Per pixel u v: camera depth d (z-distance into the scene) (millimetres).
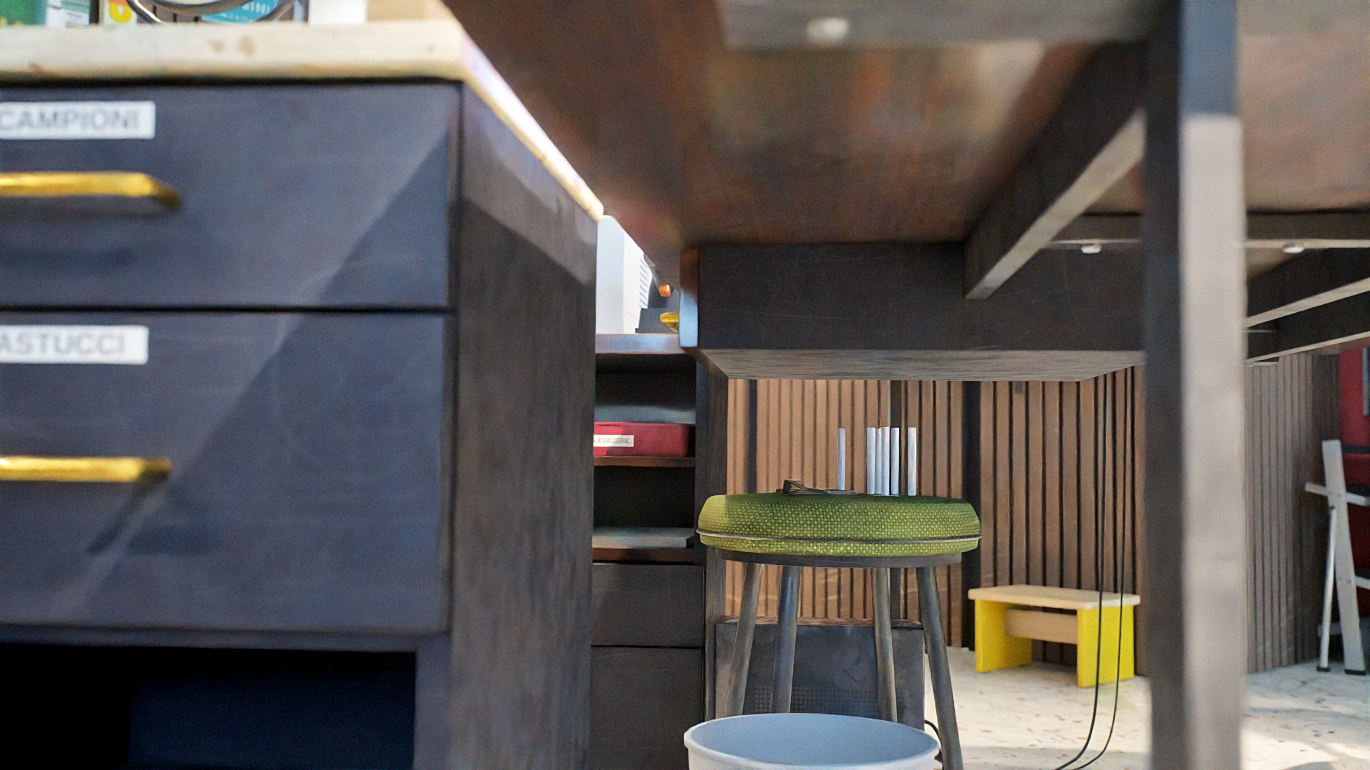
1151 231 521
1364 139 792
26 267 699
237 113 693
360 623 672
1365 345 2145
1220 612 468
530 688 878
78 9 3087
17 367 696
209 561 681
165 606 682
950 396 3777
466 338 710
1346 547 3412
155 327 691
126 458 688
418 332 678
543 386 913
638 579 1921
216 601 680
